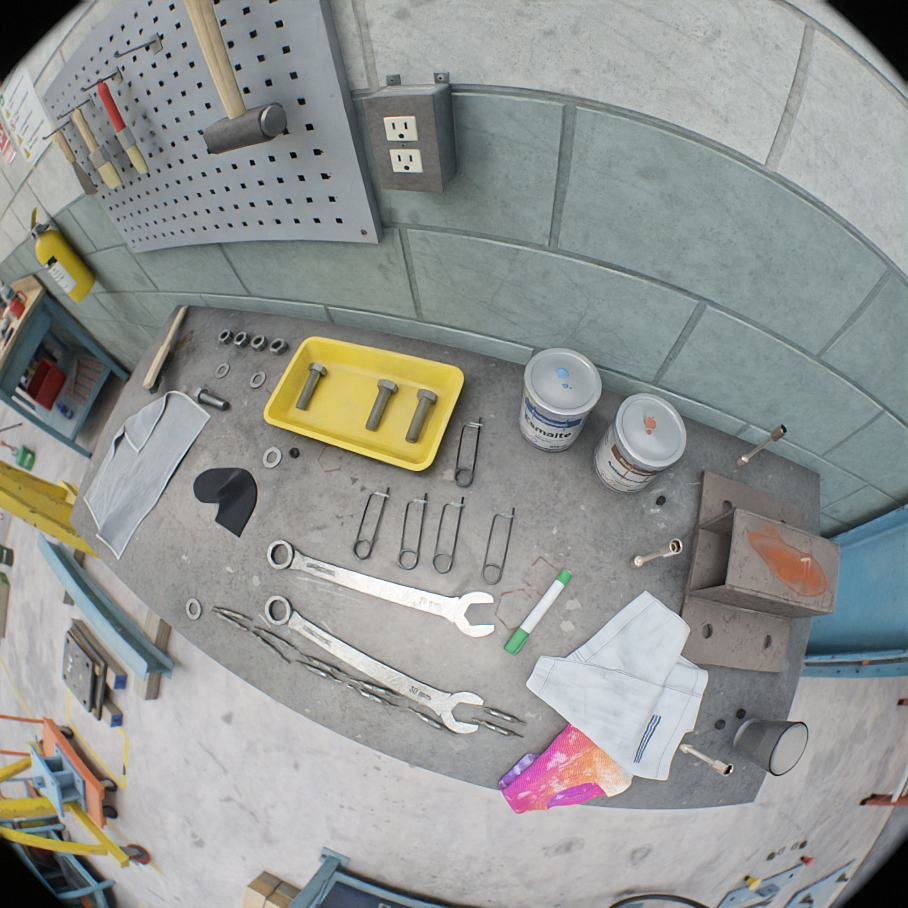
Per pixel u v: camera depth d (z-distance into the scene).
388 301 0.614
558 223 0.380
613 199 0.320
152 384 0.655
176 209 0.457
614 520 0.547
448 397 0.611
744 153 0.196
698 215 0.287
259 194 0.417
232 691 1.124
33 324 0.957
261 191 0.412
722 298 0.364
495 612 0.513
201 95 0.244
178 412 0.676
